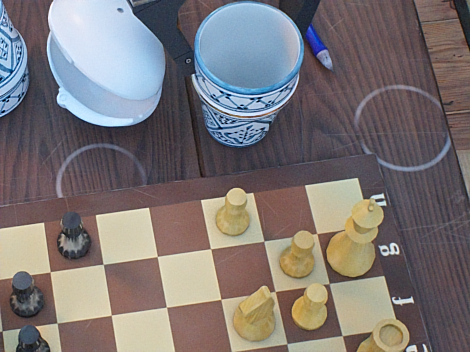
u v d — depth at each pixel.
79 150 0.954
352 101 0.966
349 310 0.872
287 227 0.903
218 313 0.874
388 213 0.906
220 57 0.928
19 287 0.842
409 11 1.003
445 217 0.918
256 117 0.878
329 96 0.969
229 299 0.879
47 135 0.961
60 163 0.949
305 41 0.993
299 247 0.849
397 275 0.883
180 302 0.879
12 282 0.844
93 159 0.950
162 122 0.963
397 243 0.894
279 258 0.892
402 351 0.812
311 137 0.952
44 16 1.012
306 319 0.861
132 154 0.951
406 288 0.878
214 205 0.913
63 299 0.883
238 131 0.914
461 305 0.886
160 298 0.881
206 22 0.875
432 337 0.875
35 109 0.972
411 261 0.902
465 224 0.915
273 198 0.914
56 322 0.875
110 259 0.896
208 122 0.934
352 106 0.964
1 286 0.889
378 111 0.961
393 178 0.934
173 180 0.939
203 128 0.959
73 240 0.883
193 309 0.876
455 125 1.785
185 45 0.860
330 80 0.975
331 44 0.991
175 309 0.877
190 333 0.868
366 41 0.991
